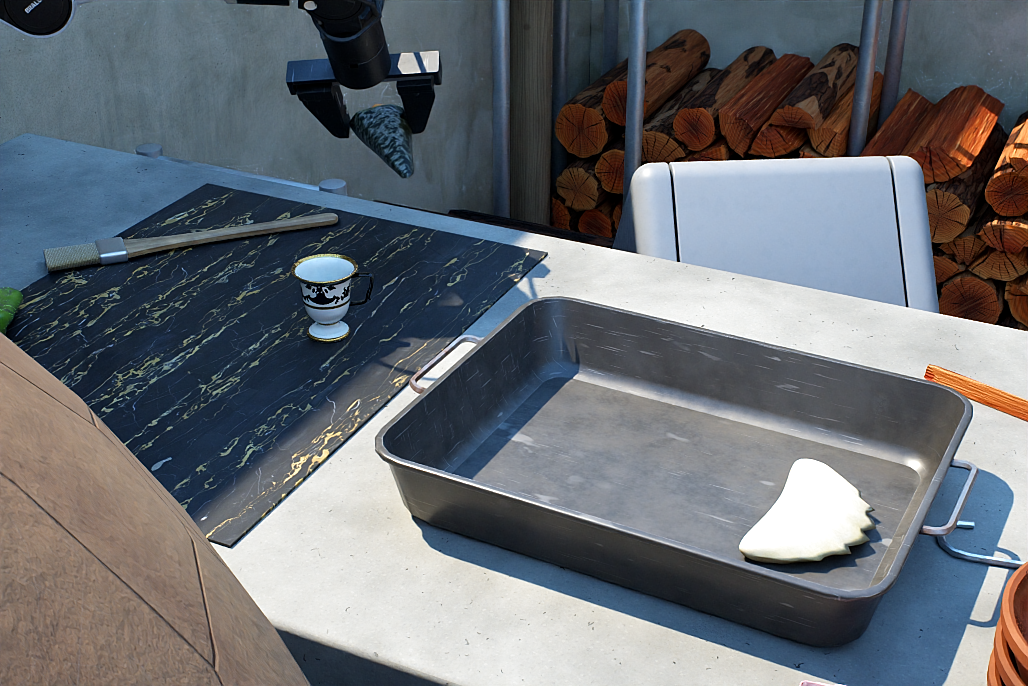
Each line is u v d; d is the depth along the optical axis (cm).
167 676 39.9
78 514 42.6
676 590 95.3
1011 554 102.0
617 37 326.4
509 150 285.0
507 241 148.6
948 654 92.7
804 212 166.4
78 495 44.0
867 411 113.0
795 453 113.1
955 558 101.6
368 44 132.6
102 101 189.8
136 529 46.3
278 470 110.9
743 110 285.3
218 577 51.8
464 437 113.7
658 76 298.9
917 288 165.2
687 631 94.7
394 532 104.3
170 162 168.0
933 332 131.2
